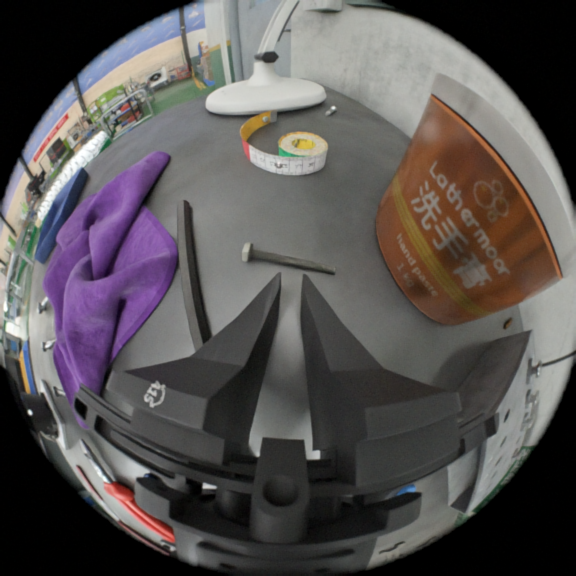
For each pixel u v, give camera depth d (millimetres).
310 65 246
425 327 105
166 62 2985
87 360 72
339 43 133
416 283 95
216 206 133
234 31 320
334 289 113
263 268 117
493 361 75
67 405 69
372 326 106
